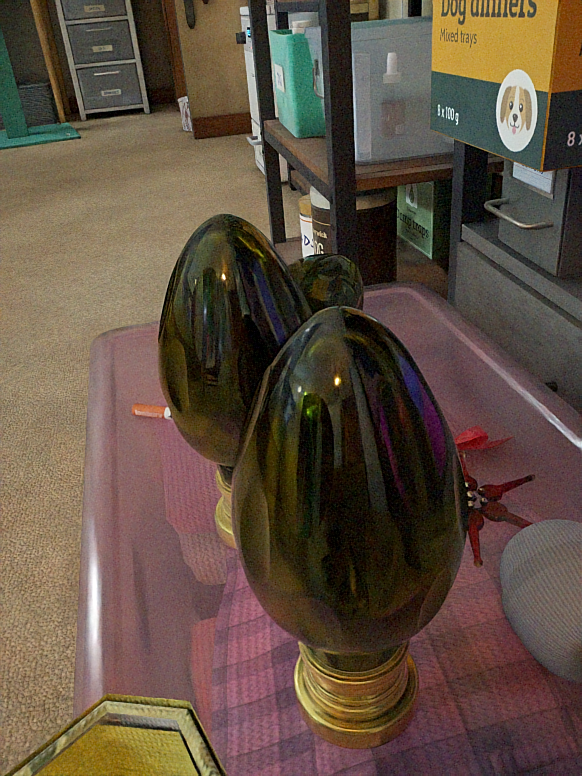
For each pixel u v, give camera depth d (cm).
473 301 77.9
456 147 76.3
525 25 48.3
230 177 219.6
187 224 176.1
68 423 94.5
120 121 351.7
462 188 76.7
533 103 49.1
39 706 55.9
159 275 144.1
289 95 111.9
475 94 57.2
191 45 270.2
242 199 194.0
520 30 49.0
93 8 338.9
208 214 183.0
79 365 109.9
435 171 88.1
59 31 376.1
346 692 30.5
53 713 55.3
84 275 147.7
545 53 46.6
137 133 313.0
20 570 69.9
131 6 342.4
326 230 106.5
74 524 75.6
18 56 377.8
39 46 377.5
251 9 124.5
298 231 163.5
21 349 117.0
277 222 145.1
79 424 94.0
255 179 214.5
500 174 162.5
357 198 102.0
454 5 58.0
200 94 279.6
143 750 13.9
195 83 277.2
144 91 362.2
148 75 395.9
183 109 301.9
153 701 14.1
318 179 95.2
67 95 392.2
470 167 75.6
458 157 76.2
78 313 129.1
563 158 49.6
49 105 358.8
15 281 147.8
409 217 137.8
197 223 176.2
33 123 361.6
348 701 30.5
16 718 55.1
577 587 31.4
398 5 207.0
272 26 182.4
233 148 262.8
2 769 51.5
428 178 88.4
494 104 54.4
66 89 390.6
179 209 189.8
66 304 133.7
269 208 143.8
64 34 342.0
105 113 384.5
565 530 34.6
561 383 62.1
